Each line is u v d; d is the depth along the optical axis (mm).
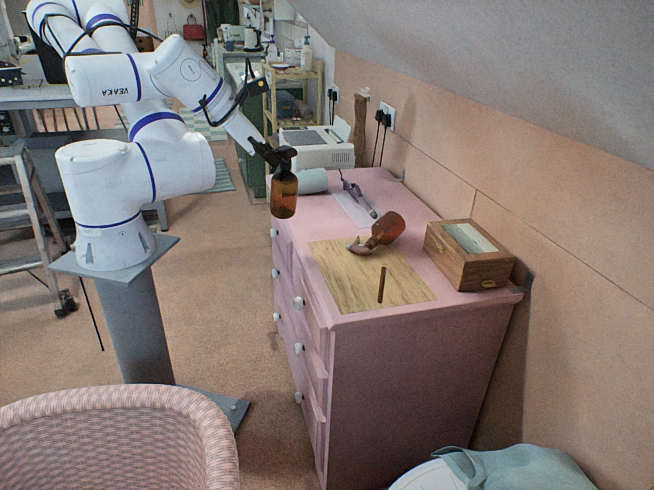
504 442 1272
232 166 4043
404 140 1692
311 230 1352
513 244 1138
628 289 830
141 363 1271
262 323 2133
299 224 1385
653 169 753
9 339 1994
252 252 2714
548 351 1056
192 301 2272
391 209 1498
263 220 3099
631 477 867
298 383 1540
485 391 1299
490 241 1124
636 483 857
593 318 916
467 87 1173
